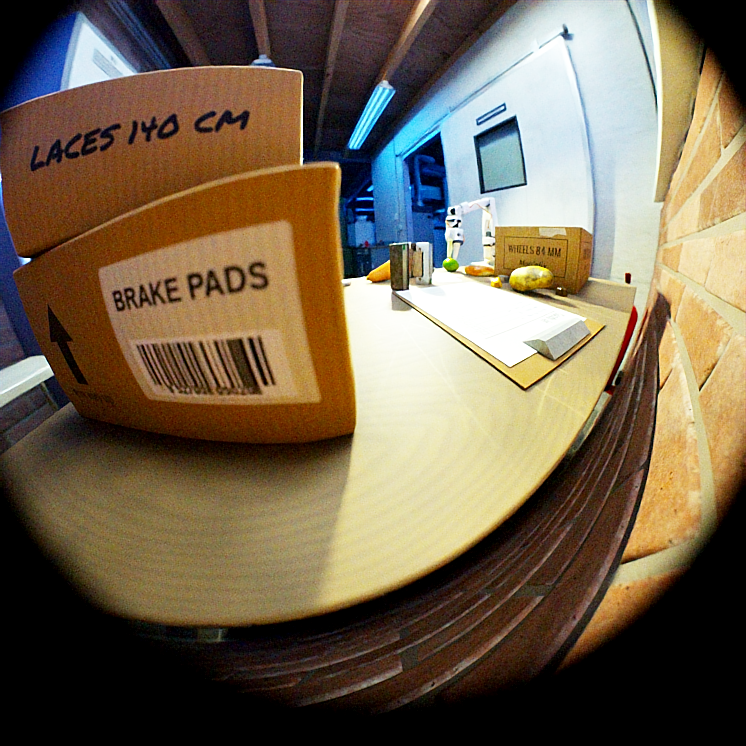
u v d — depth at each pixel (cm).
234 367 7.2
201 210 5.5
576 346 13.3
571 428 6.6
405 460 7.9
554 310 22.3
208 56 68.1
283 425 8.6
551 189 73.0
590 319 18.0
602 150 42.3
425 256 44.9
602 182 48.0
